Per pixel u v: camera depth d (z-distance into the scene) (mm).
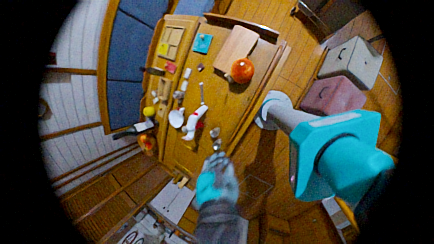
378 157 65
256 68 343
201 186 129
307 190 213
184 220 1060
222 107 430
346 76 440
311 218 955
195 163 587
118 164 1131
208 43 364
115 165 1082
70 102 405
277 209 1319
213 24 343
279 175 1152
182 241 961
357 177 86
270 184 1233
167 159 689
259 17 770
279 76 884
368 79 331
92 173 736
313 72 752
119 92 655
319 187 198
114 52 465
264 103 916
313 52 698
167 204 1161
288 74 848
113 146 987
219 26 338
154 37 421
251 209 1508
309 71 765
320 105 559
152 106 592
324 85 581
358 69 352
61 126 365
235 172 1373
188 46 405
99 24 365
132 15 419
